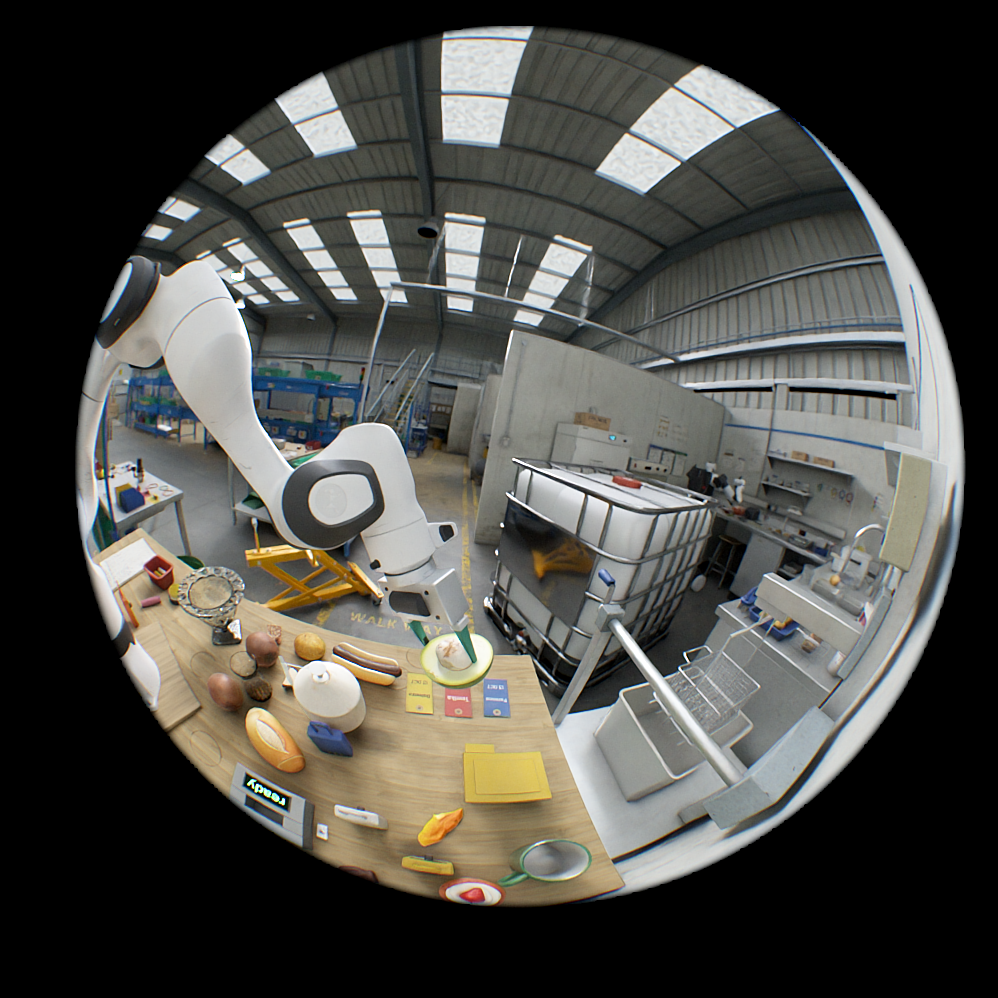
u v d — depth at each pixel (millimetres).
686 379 4509
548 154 2558
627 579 1085
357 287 7942
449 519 3627
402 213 4486
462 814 145
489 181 3573
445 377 12397
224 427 186
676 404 3288
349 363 11293
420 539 307
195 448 3053
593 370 2993
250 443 229
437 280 7674
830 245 923
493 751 258
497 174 3316
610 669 1299
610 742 492
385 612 1598
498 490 3035
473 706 383
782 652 453
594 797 327
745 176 1329
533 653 1401
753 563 2121
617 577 1074
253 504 1951
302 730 191
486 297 3713
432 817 127
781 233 1722
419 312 10509
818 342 1689
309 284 7274
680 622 1966
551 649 1278
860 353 1129
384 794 144
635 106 931
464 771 211
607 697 1177
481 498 3015
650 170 2329
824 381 1266
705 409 3407
